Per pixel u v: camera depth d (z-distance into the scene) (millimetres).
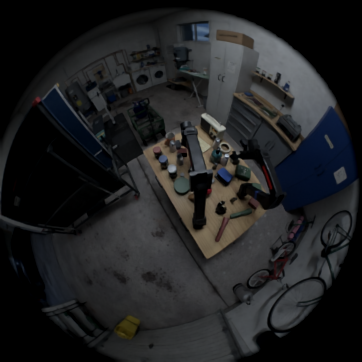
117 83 2292
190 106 2390
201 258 1397
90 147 1022
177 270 1363
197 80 2082
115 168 1130
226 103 1526
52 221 910
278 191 373
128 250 1493
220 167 864
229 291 1156
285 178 1237
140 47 1553
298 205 1101
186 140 468
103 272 1364
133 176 1870
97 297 1151
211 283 1248
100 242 1544
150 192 1757
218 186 818
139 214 1661
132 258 1450
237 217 735
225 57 758
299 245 1054
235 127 1687
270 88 847
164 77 2883
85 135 862
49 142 381
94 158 791
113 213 1692
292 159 977
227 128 1929
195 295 1197
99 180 1040
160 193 1740
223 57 781
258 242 1366
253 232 1430
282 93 722
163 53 1911
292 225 1289
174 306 1140
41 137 300
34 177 406
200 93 2395
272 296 650
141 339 571
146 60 2215
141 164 1931
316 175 643
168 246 1488
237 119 1525
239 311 792
